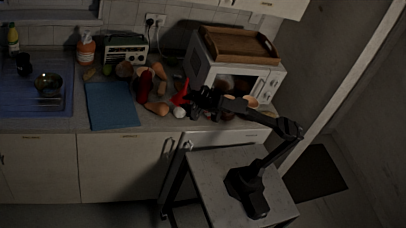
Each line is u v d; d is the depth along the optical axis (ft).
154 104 4.711
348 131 9.973
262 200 4.524
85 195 5.657
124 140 4.727
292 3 4.712
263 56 5.267
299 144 5.917
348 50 4.625
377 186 8.631
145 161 5.318
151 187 6.074
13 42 4.379
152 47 5.839
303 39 5.680
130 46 5.097
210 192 4.582
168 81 5.434
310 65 5.531
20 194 5.053
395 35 7.643
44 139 4.174
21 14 4.512
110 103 4.629
